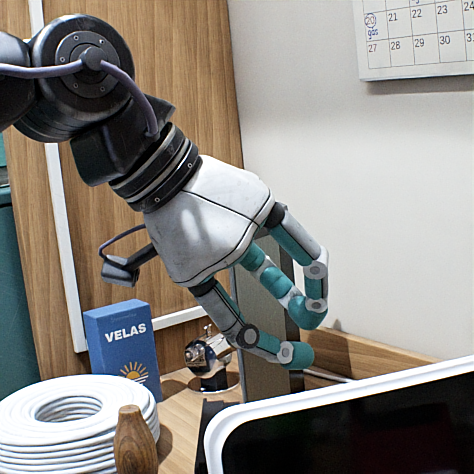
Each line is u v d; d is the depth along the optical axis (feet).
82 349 2.707
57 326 2.673
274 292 1.851
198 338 2.794
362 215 2.595
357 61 2.475
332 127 2.636
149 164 1.523
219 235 1.549
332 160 2.668
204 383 2.792
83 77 1.419
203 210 1.563
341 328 2.794
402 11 2.236
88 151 1.534
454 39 2.100
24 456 2.028
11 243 2.686
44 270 2.627
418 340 2.480
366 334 2.687
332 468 1.359
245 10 2.907
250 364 2.280
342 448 1.363
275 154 2.926
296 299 1.825
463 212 2.232
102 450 2.058
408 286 2.476
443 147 2.250
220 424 1.324
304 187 2.821
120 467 1.387
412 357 2.453
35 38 1.395
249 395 2.278
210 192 1.571
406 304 2.498
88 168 1.561
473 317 2.270
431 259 2.372
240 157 3.087
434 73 2.186
